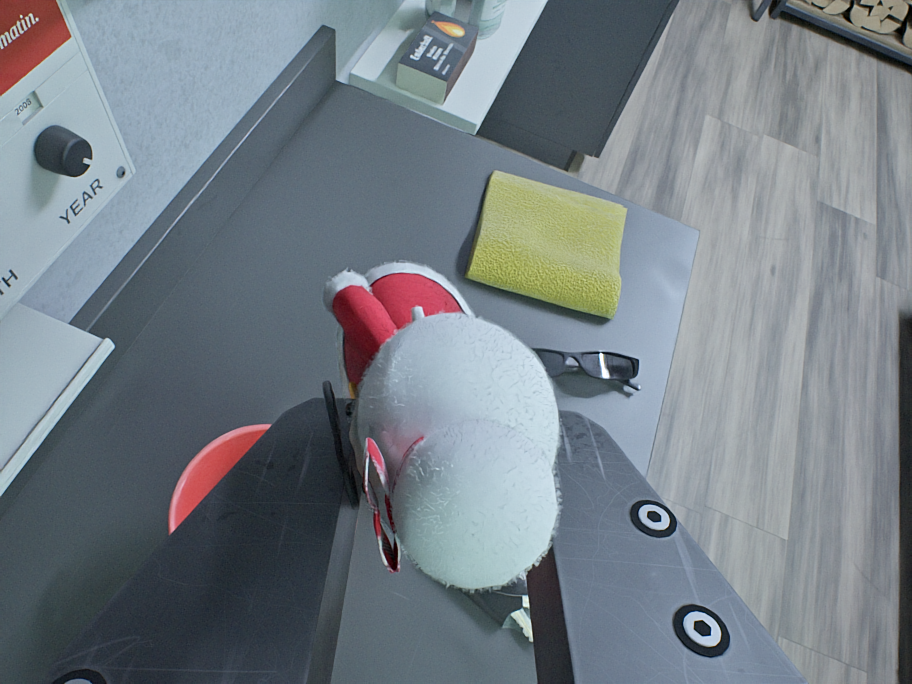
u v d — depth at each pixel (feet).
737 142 7.025
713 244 6.202
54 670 0.252
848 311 6.115
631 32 4.879
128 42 1.187
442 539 0.240
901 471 5.345
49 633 1.246
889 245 6.687
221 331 1.623
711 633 0.287
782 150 7.109
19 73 0.922
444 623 1.391
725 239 6.265
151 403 1.502
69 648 0.260
